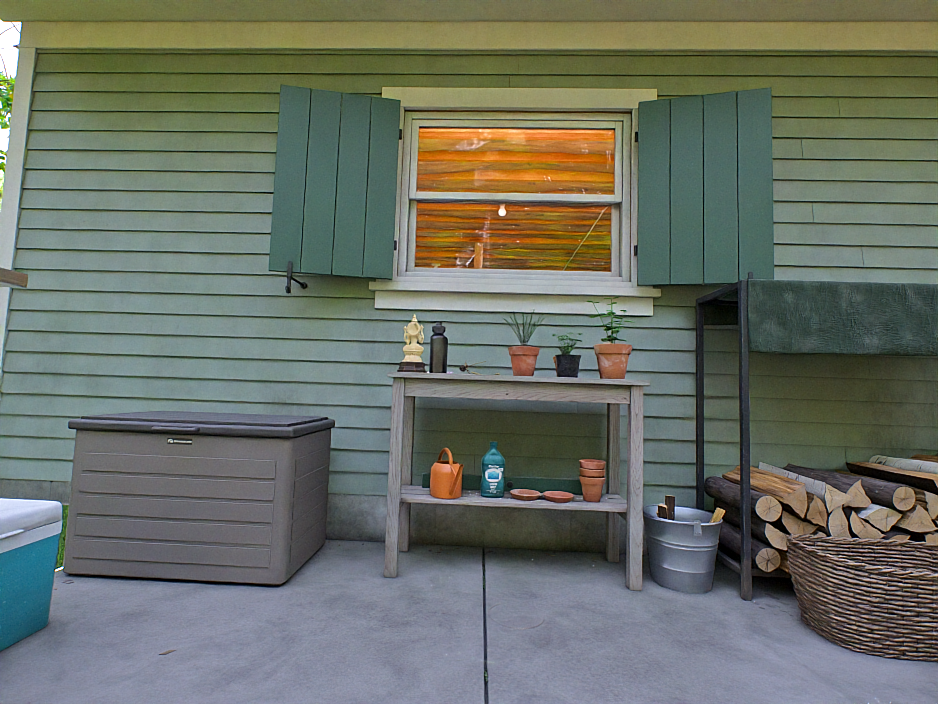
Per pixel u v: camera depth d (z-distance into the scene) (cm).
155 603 151.0
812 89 227.2
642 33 231.5
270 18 238.5
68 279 235.8
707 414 217.4
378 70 237.1
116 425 170.1
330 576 177.1
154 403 229.3
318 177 218.6
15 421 231.4
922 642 132.4
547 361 222.4
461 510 218.9
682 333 221.3
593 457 218.0
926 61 226.3
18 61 244.7
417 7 228.4
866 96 225.6
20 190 239.5
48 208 238.9
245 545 166.2
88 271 236.1
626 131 232.0
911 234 220.2
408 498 184.3
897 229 220.8
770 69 228.8
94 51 244.3
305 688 111.4
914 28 226.0
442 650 129.6
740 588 179.2
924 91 224.8
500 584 175.1
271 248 212.9
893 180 222.0
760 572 171.6
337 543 214.2
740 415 174.7
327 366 227.1
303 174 217.5
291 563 172.0
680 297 222.3
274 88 238.8
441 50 236.5
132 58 243.9
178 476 169.1
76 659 119.7
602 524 215.8
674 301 222.0
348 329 227.9
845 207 222.6
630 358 221.2
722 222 209.2
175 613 145.0
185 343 230.8
